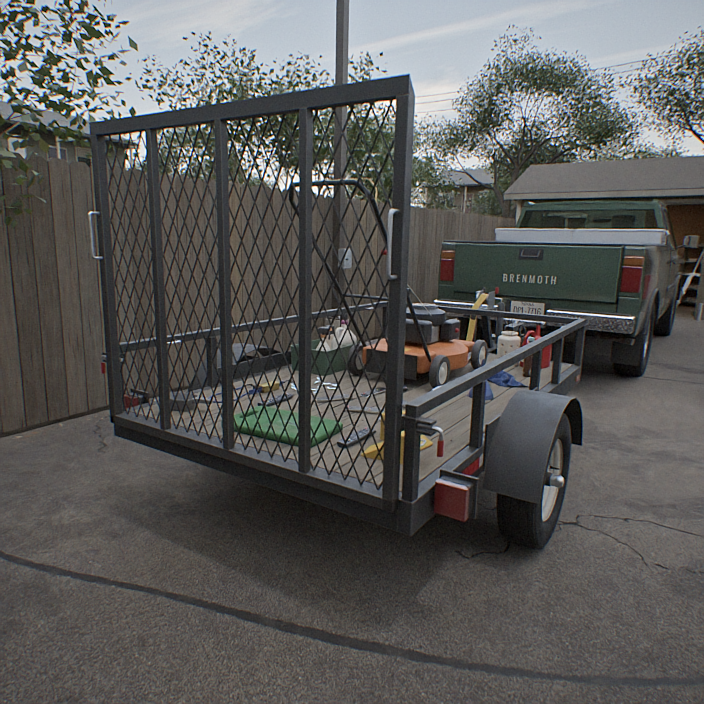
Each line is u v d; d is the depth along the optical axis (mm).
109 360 2416
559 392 3273
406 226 1561
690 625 2018
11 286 3578
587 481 3197
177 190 4536
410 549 2451
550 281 5005
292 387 2972
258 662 1788
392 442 1678
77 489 2954
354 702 1644
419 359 3000
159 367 2235
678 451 3700
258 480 2086
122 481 3058
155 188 2098
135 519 2656
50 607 2031
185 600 2080
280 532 2566
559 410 2285
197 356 4937
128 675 1728
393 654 1834
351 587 2176
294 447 2154
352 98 1573
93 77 4112
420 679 1735
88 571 2246
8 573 2227
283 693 1670
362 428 2386
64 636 1888
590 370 5985
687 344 7689
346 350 3415
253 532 2561
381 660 1807
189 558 2347
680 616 2064
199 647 1847
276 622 1972
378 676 1742
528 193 11308
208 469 3235
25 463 3270
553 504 2573
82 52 4311
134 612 2010
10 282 3570
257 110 1764
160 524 2615
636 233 5957
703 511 2878
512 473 2190
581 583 2242
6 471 3158
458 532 2603
